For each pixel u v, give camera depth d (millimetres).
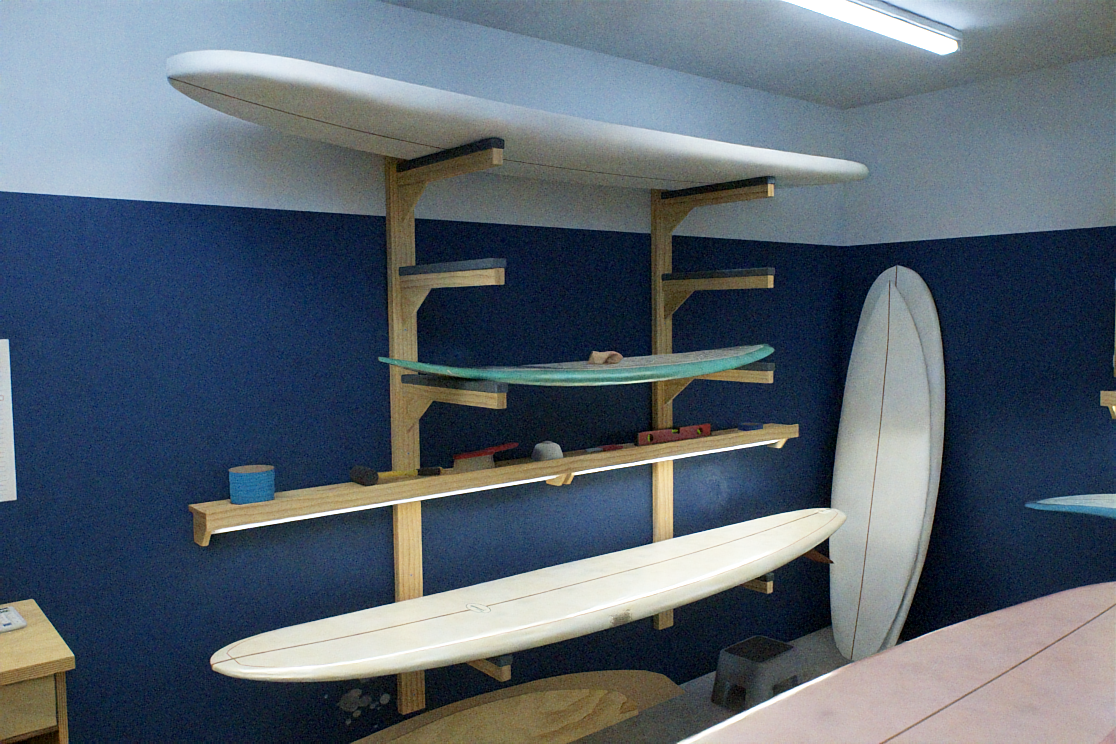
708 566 3322
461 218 3166
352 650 2462
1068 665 1827
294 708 2846
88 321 2426
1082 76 3738
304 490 2767
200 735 2662
